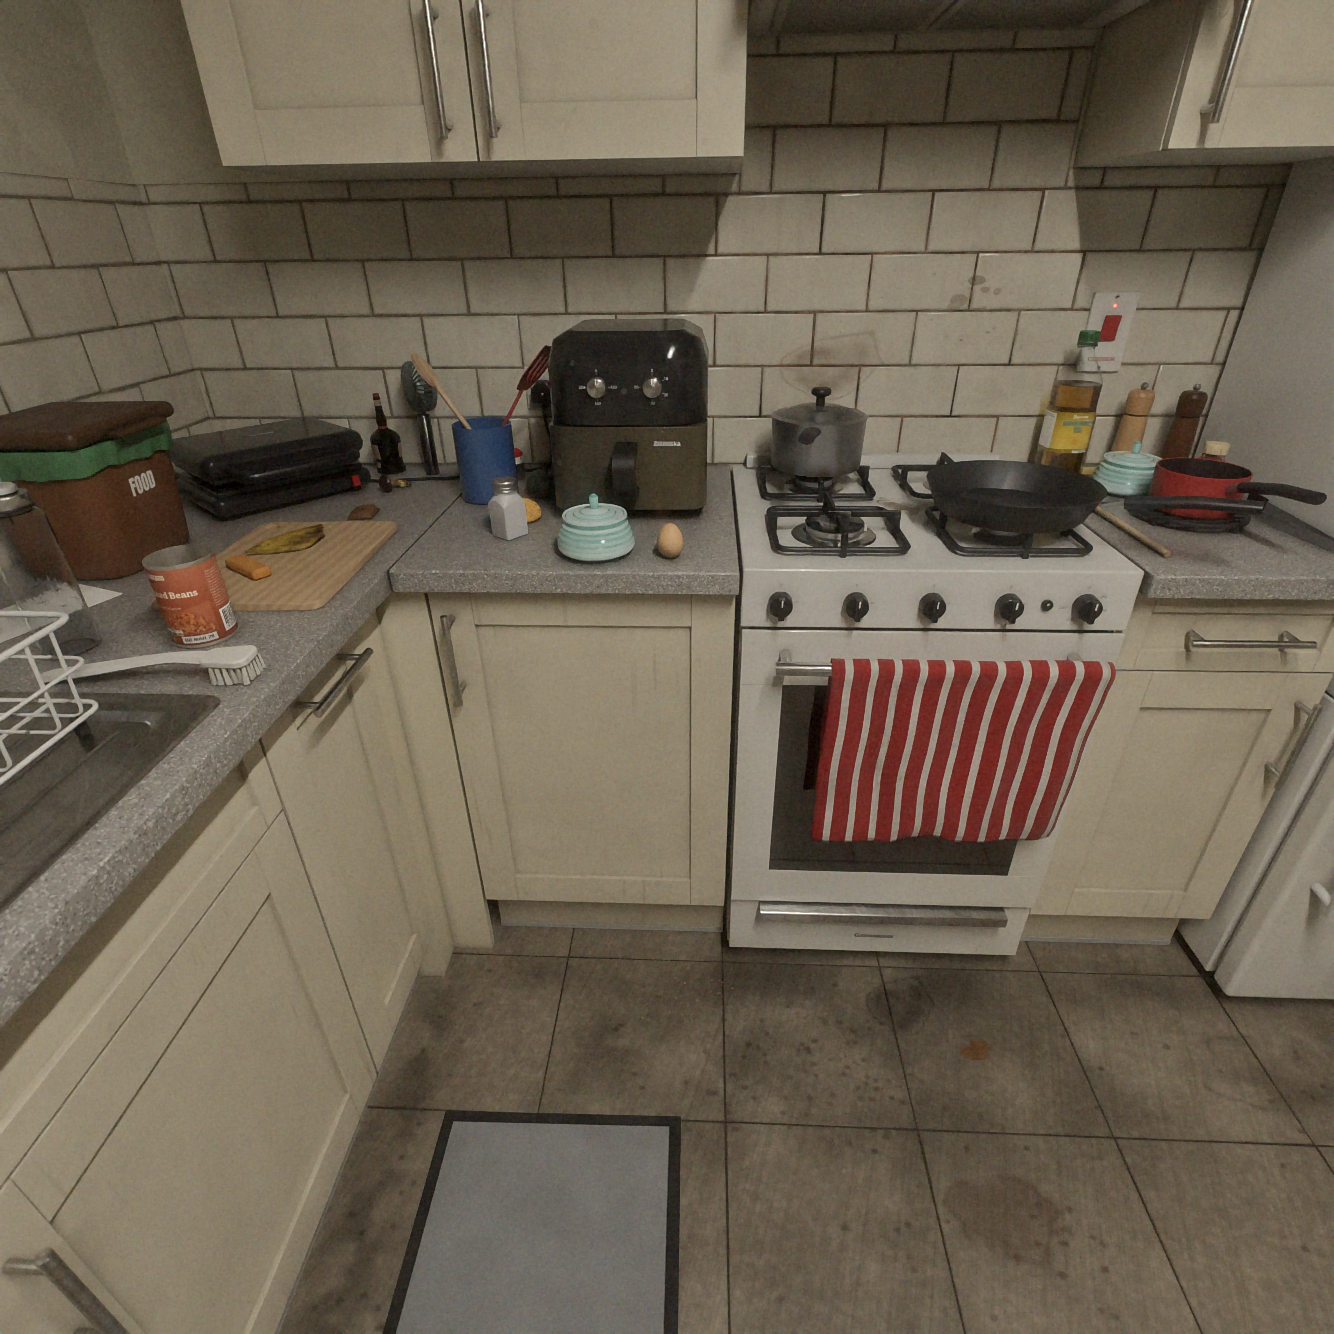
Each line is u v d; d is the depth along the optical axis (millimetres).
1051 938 1619
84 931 590
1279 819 1323
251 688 842
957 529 1269
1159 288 1442
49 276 1247
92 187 1331
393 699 1289
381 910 1252
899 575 1123
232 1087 856
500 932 1664
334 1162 1084
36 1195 594
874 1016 1473
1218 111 1017
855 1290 1090
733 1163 1242
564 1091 1351
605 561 1162
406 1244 1147
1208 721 1262
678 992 1526
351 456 1396
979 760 1204
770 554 1179
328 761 1068
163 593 890
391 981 1296
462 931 1601
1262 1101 1320
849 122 1335
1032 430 1585
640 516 1348
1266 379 1366
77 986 641
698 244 1441
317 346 1568
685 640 1231
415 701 1306
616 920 1657
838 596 1145
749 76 1308
